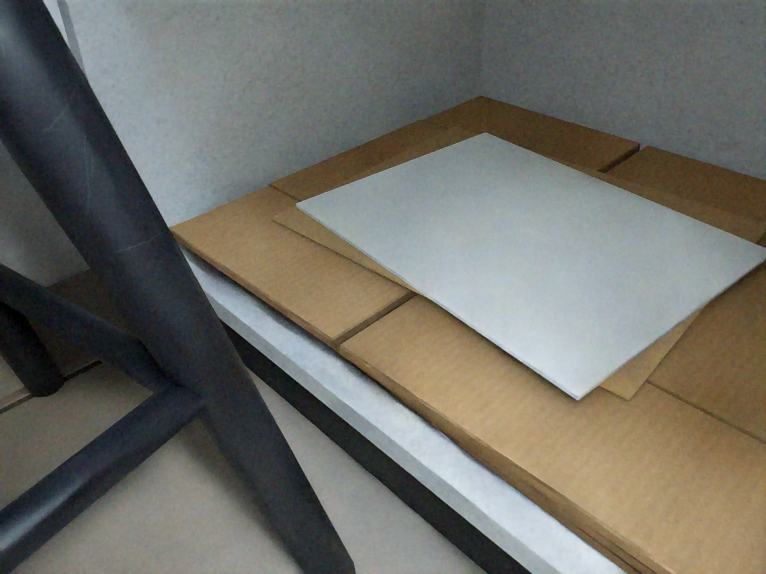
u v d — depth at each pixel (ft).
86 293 1.824
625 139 2.081
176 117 1.735
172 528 1.445
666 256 1.496
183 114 1.745
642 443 1.090
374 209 1.695
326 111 2.091
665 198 1.743
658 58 2.035
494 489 1.125
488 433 1.113
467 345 1.296
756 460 1.058
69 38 1.511
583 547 1.034
